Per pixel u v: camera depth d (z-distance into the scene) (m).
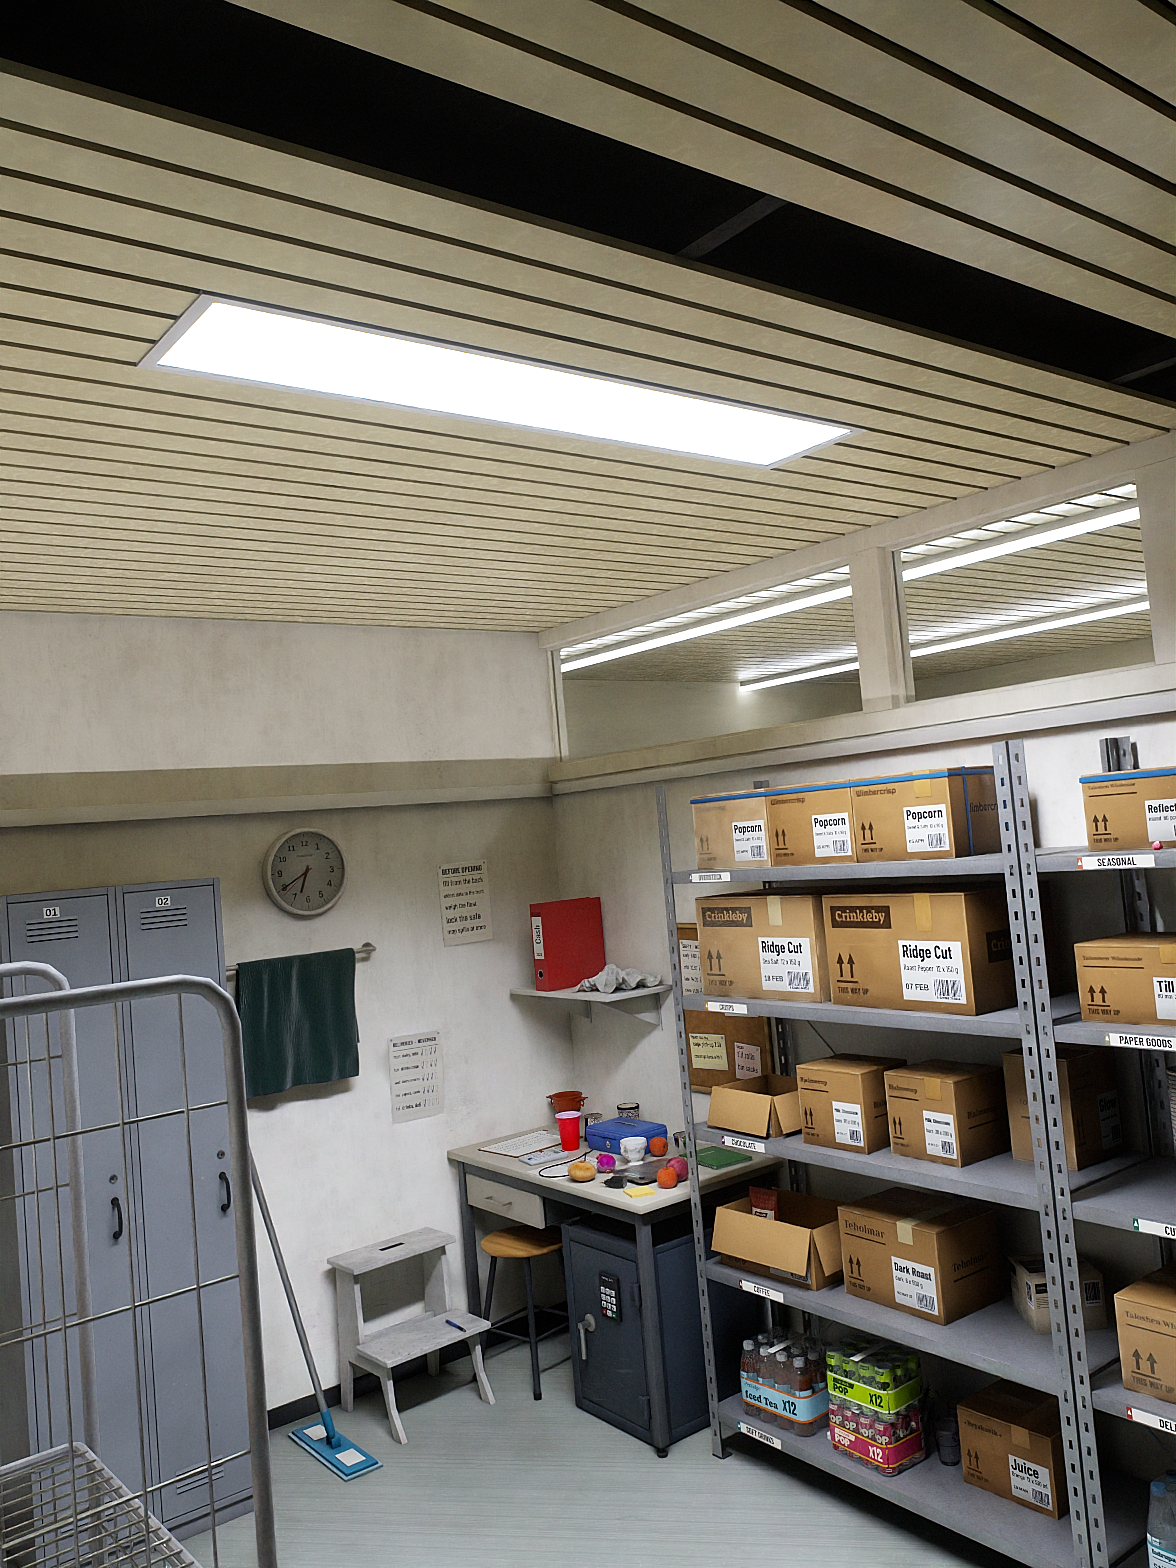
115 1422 3.321
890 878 3.635
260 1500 1.500
